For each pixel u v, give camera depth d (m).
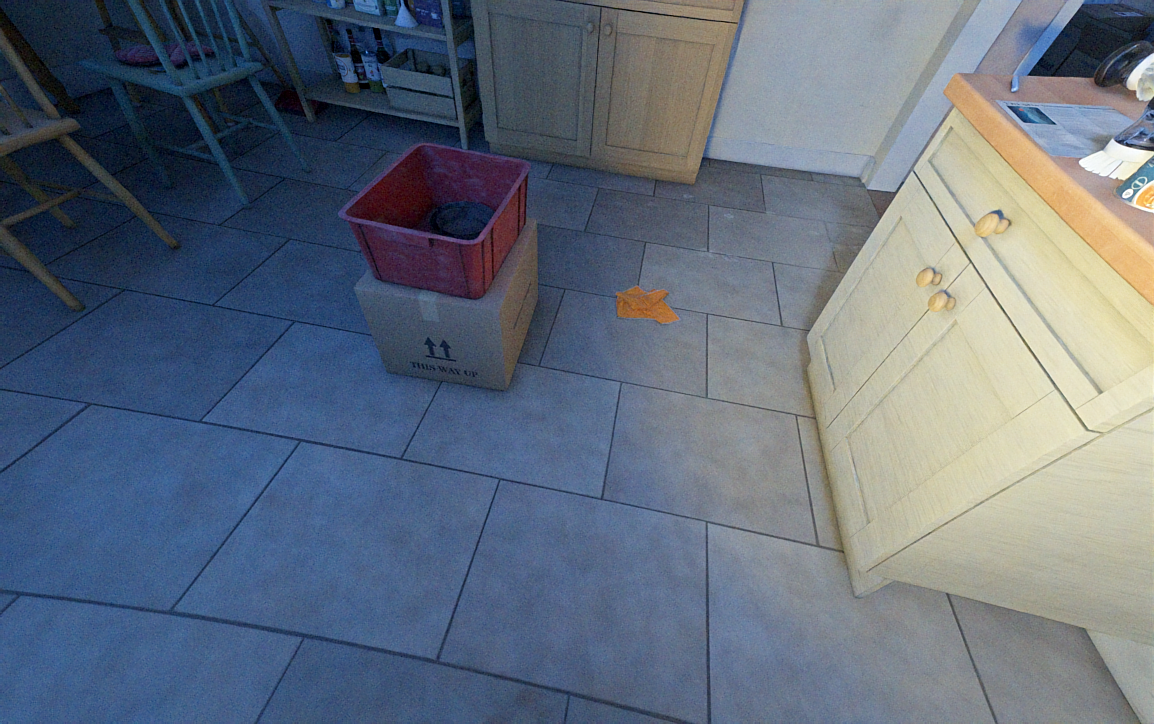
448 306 1.290
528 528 1.245
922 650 1.132
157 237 1.943
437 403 1.496
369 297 1.311
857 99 2.535
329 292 1.808
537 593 1.141
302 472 1.310
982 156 0.950
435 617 1.094
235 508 1.235
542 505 1.290
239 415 1.419
